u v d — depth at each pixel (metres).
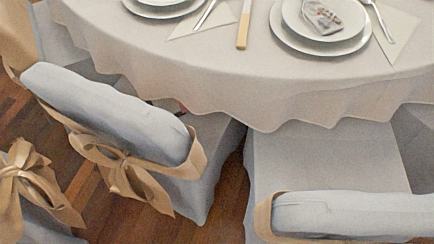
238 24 0.777
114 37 0.771
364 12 0.725
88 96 0.595
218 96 0.785
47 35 1.194
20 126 1.518
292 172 0.866
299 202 0.499
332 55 0.685
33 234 0.877
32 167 1.007
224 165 1.374
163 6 0.815
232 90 0.743
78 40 0.968
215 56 0.722
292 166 0.876
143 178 0.918
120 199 1.307
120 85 1.052
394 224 0.459
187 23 0.781
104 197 1.314
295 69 0.693
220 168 1.230
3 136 1.491
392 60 0.694
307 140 0.918
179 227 1.238
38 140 1.473
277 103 0.726
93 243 1.216
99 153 0.779
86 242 1.180
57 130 1.499
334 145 0.906
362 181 0.844
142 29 0.778
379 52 0.711
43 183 0.925
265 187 0.845
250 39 0.747
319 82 0.685
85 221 1.263
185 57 0.723
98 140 0.768
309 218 0.473
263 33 0.757
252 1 0.822
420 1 0.799
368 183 0.841
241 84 0.714
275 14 0.768
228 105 0.808
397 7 0.790
